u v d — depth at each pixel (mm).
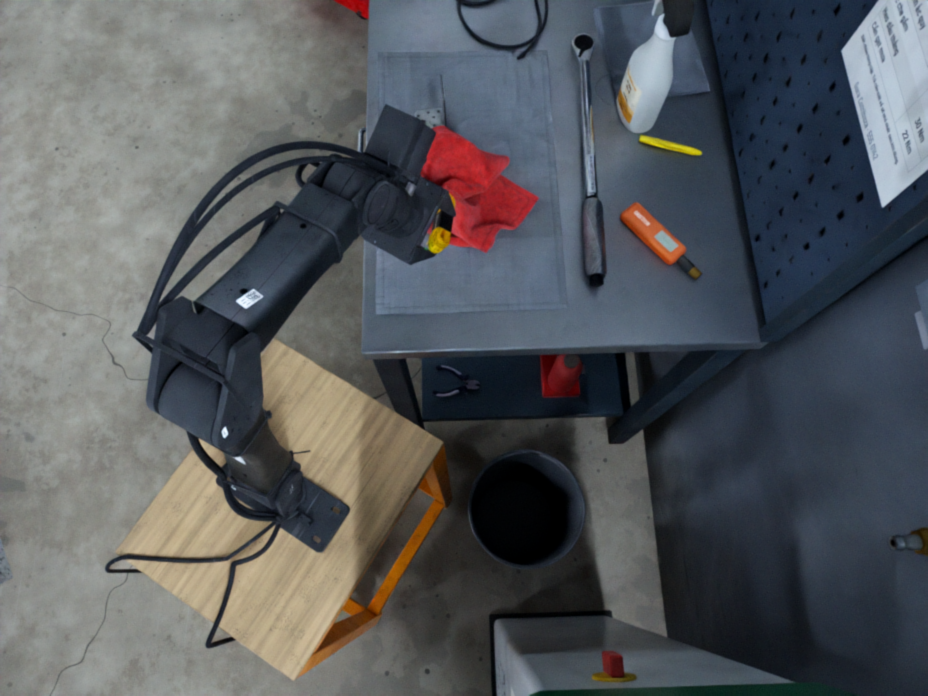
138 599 1708
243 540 916
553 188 1060
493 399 1671
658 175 1069
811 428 963
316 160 600
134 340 1934
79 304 1971
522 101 1114
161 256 2021
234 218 2062
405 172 724
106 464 1819
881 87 692
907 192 659
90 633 1683
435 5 1181
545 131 1095
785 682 711
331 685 1644
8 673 1654
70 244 2034
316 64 2251
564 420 1857
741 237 1033
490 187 1054
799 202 864
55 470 1814
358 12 2273
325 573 902
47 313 1962
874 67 703
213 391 562
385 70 1135
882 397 800
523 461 1564
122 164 2125
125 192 2092
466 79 1128
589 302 999
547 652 1003
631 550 1745
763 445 1117
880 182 698
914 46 642
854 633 871
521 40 1156
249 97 2208
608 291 1004
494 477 1665
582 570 1730
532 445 1834
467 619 1692
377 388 1887
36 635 1682
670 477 1615
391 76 1131
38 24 2306
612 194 1058
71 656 1666
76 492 1795
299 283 587
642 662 878
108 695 1638
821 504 942
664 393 1325
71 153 2139
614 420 1857
